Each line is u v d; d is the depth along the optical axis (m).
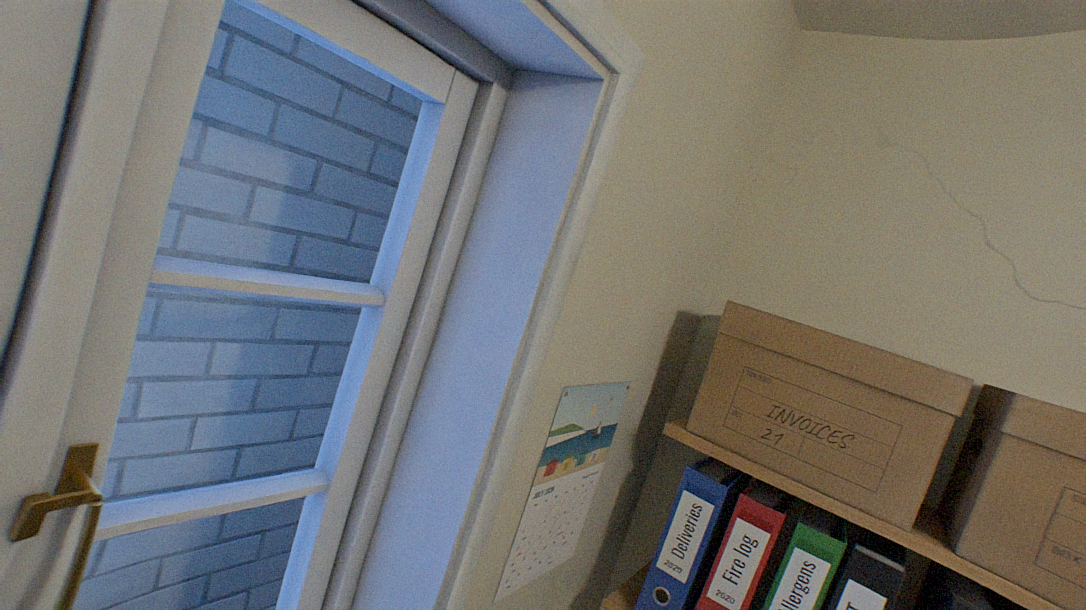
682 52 0.834
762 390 0.979
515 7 0.559
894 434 0.863
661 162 0.891
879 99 1.155
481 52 0.713
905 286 1.100
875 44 1.167
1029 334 0.990
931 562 1.010
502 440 0.740
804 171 1.224
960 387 0.819
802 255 1.210
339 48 0.595
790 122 1.249
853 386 0.903
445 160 0.750
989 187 1.040
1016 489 0.781
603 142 0.709
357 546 0.812
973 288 1.038
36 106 0.409
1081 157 0.987
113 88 0.422
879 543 0.934
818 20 1.187
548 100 0.737
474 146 0.757
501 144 0.772
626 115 0.762
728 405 1.008
